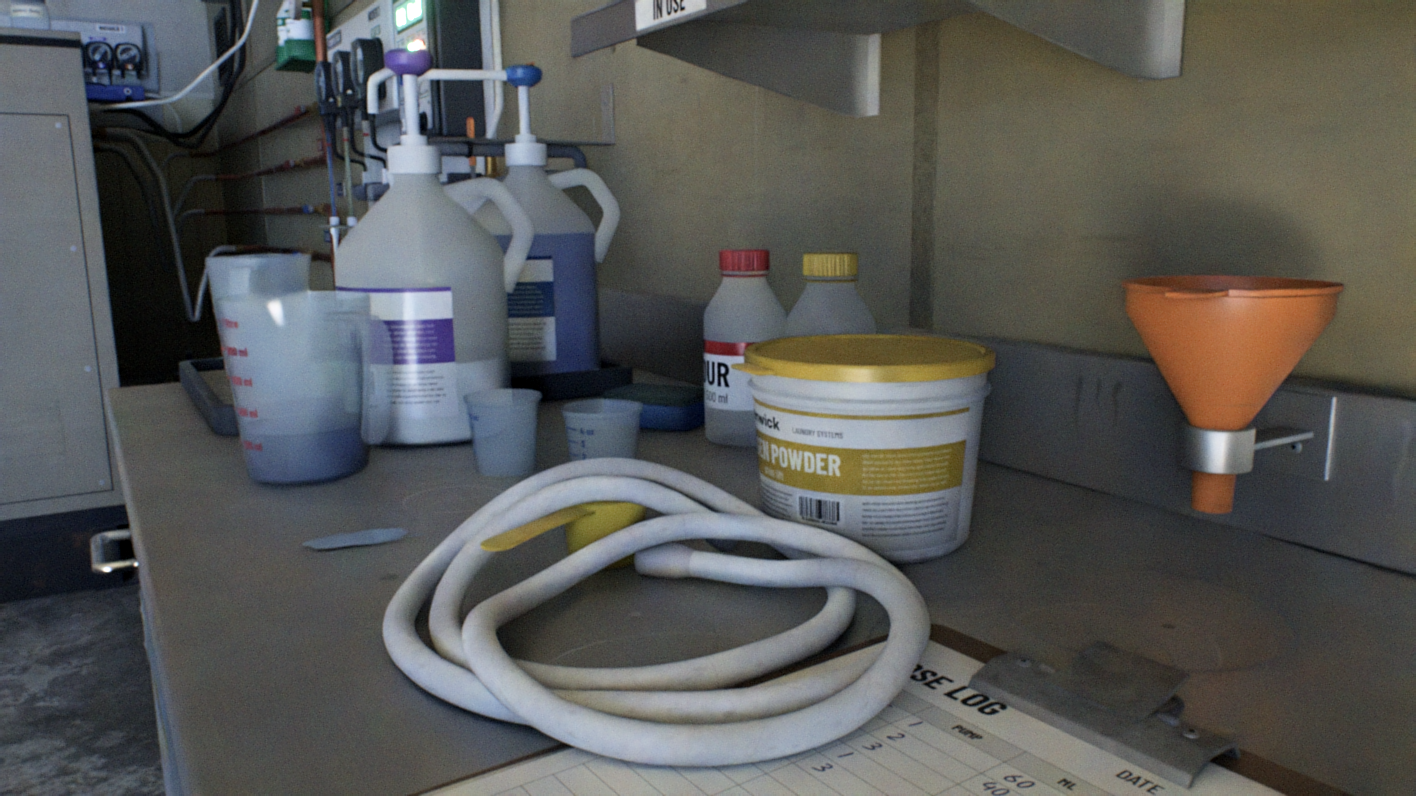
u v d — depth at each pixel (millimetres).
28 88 2818
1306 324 527
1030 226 818
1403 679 459
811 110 1040
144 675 2512
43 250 2887
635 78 1346
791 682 418
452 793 369
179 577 607
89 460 3020
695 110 1228
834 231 1028
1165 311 546
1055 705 416
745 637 512
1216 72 674
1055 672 435
